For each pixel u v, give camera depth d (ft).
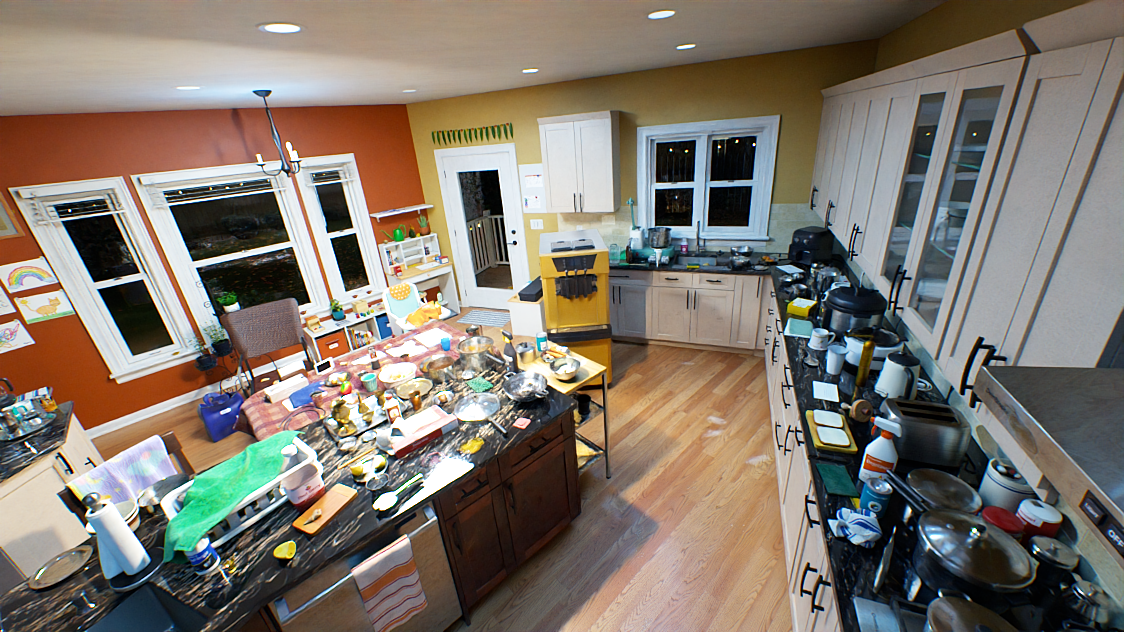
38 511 6.986
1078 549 3.825
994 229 3.728
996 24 5.756
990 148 3.824
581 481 9.294
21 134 10.283
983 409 3.633
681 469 9.367
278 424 8.067
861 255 7.339
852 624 3.669
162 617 4.866
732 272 12.436
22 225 10.609
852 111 8.640
